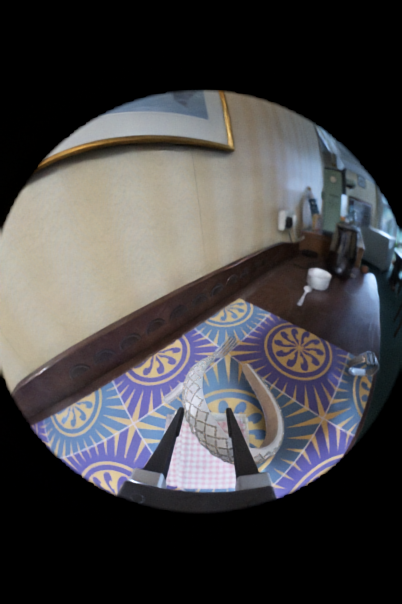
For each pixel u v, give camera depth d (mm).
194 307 415
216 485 124
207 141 267
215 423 109
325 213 653
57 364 221
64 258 218
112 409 238
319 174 883
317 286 470
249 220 503
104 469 136
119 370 316
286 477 115
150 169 249
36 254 177
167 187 290
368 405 150
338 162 1132
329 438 142
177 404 248
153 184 269
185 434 194
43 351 230
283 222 620
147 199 277
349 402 177
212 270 478
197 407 119
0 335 142
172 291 373
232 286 491
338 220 615
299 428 178
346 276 505
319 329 339
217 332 384
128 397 261
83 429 194
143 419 226
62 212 184
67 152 120
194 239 392
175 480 133
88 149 146
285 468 129
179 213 336
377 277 2088
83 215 212
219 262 485
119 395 264
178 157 269
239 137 328
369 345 255
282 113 361
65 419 202
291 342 325
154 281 365
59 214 182
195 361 322
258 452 98
